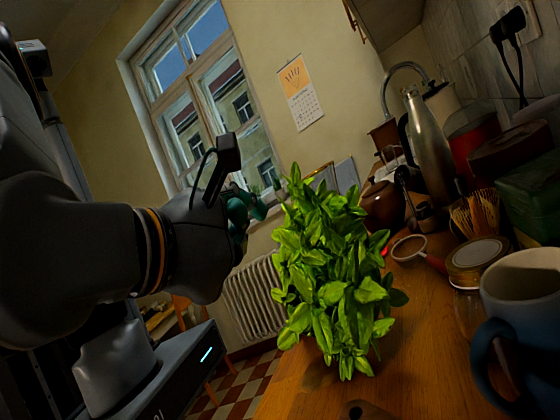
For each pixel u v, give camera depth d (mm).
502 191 346
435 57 1953
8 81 288
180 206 282
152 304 3380
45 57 776
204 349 732
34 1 2693
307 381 484
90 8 3038
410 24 1928
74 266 196
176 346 753
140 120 3182
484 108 1164
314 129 2514
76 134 3537
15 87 297
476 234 418
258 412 485
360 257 364
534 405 244
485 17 815
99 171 3510
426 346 406
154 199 3282
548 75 588
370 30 1511
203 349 729
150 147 3190
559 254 256
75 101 3445
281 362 580
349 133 2418
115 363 610
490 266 286
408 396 354
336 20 2299
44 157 250
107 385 596
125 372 612
